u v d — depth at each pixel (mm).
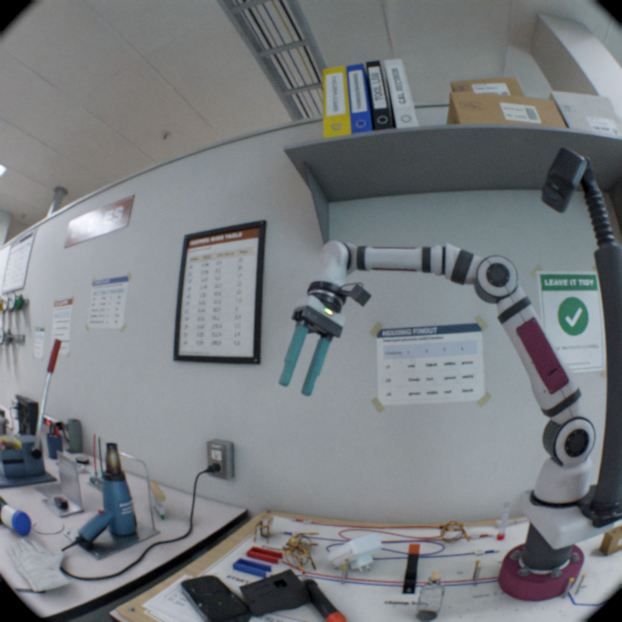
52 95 1201
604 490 264
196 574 445
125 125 1678
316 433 848
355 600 394
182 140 1939
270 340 938
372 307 867
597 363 639
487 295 466
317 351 538
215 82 1453
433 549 547
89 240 1339
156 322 1088
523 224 773
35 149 1630
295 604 371
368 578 464
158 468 983
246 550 570
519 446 676
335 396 852
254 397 921
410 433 775
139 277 1158
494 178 756
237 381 947
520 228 775
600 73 640
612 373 303
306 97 1620
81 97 1314
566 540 259
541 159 629
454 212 842
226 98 1591
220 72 1382
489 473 687
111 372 1127
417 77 1404
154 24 974
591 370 643
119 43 1024
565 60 754
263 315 960
